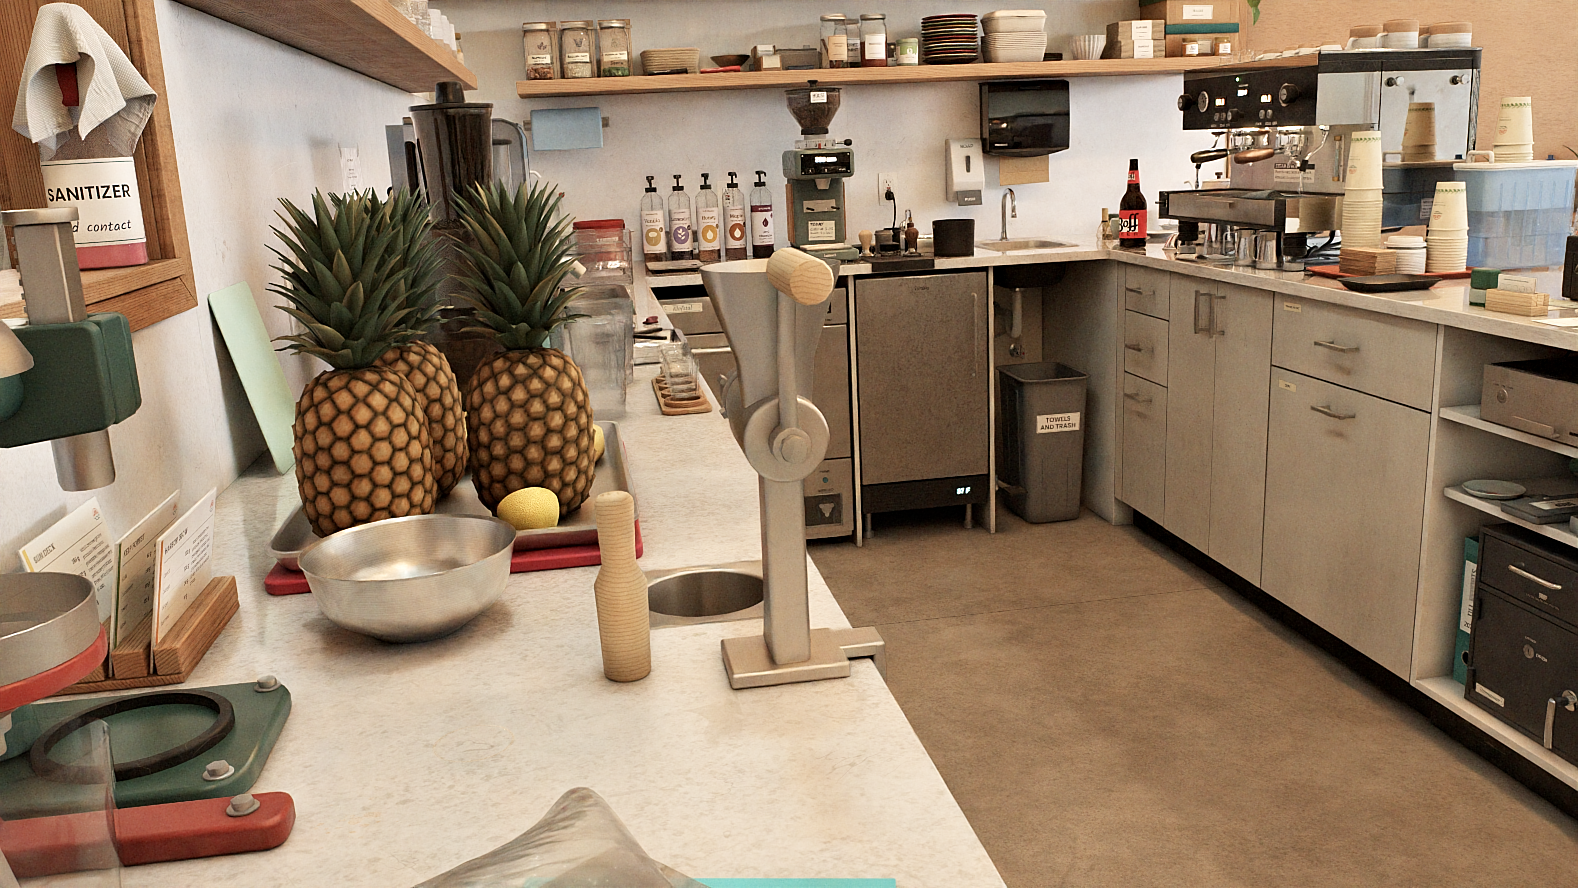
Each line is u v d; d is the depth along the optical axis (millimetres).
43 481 982
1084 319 4238
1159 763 2569
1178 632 3234
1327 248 3397
